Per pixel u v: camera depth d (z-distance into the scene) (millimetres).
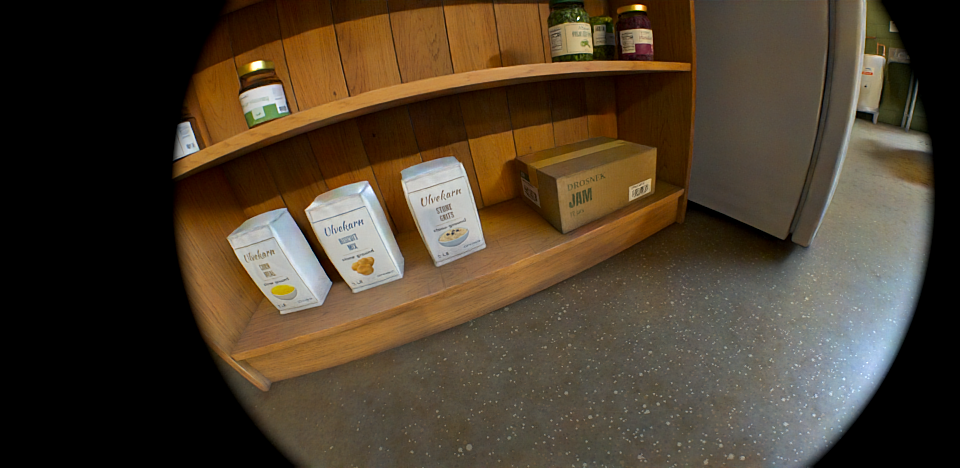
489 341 415
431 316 416
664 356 345
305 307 336
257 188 375
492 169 661
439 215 420
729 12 436
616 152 582
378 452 216
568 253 528
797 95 379
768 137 467
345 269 362
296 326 299
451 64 521
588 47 416
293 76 357
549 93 665
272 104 226
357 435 233
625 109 756
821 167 373
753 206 548
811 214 413
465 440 250
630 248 625
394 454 218
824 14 270
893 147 1054
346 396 289
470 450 238
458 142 593
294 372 298
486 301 466
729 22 447
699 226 664
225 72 267
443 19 473
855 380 191
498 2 513
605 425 262
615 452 226
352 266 367
